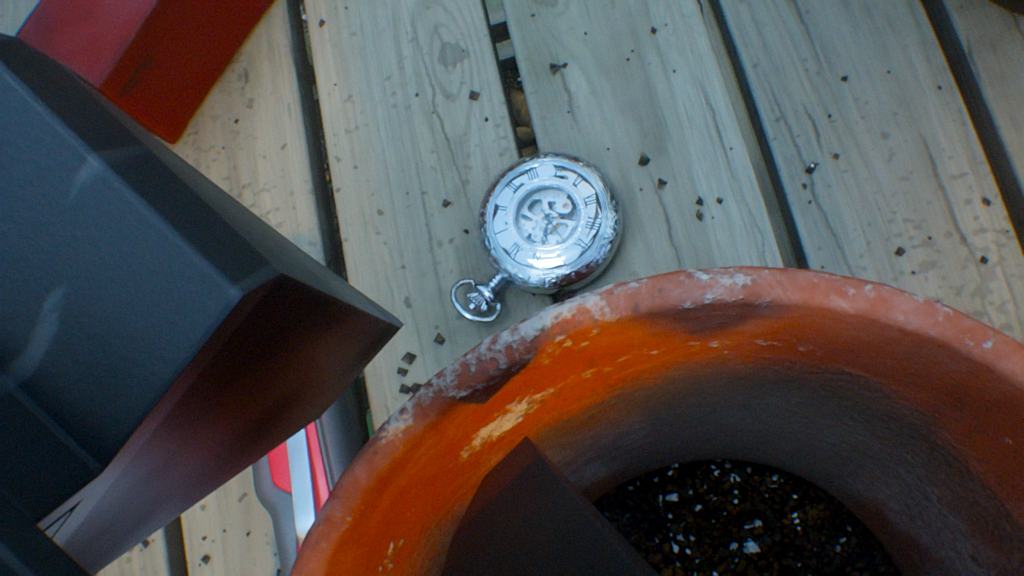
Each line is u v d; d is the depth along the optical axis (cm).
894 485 18.5
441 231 30.2
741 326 14.5
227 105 33.3
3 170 5.3
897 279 26.7
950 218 26.8
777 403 17.8
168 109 32.0
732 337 15.0
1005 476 14.5
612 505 22.5
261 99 33.1
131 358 5.5
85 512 6.4
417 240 30.3
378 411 29.1
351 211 31.1
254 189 32.2
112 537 7.8
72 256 5.4
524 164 28.7
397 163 31.2
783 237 65.7
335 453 26.9
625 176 29.4
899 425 16.2
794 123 28.6
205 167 32.8
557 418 17.0
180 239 5.2
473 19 32.0
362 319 9.2
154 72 30.5
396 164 31.2
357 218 31.0
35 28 29.8
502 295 29.2
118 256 5.3
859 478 19.6
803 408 17.7
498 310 28.2
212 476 9.4
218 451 8.6
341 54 32.8
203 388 6.5
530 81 30.9
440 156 30.9
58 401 5.6
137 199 5.2
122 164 5.3
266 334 6.7
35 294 5.5
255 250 5.8
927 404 14.8
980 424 14.1
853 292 13.2
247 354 6.7
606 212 27.8
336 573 14.2
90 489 5.8
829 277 13.4
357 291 10.9
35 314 5.5
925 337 12.9
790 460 21.1
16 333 5.6
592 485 21.7
